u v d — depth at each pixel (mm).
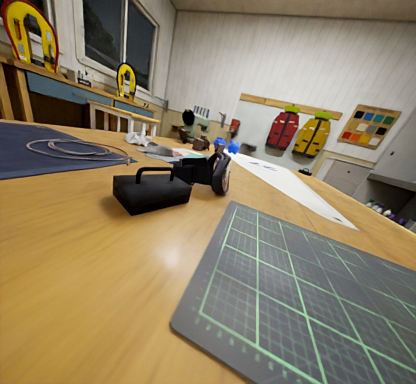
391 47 2224
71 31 1878
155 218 233
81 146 464
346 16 2277
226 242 221
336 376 112
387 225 570
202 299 137
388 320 170
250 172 850
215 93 3296
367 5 2052
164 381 90
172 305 128
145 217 228
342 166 1542
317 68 2582
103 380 85
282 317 141
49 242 151
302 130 2795
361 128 2573
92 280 130
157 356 99
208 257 185
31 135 434
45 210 189
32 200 198
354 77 2449
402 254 357
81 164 339
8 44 1516
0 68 1197
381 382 115
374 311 176
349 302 179
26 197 201
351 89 2500
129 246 172
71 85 1611
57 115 2054
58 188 238
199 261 179
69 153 379
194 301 134
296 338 128
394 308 189
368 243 363
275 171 1203
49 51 1579
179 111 3717
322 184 1243
